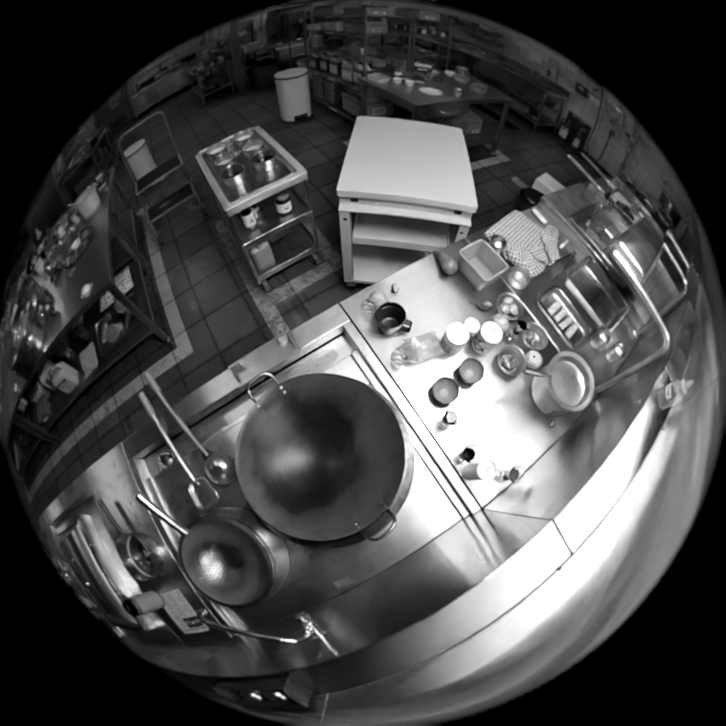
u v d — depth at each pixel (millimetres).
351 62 2045
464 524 924
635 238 698
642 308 1090
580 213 1334
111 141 3086
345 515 867
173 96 3890
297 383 991
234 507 999
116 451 1001
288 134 2779
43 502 1490
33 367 1095
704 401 384
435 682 329
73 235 1432
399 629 477
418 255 2042
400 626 488
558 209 1312
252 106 3117
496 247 1201
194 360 1974
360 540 855
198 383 1924
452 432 1045
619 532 419
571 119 2610
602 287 1241
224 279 2169
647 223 741
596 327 1176
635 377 832
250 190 1455
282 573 852
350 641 508
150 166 2443
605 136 2280
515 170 2627
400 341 1146
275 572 829
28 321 977
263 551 808
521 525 628
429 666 407
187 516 980
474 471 882
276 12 3931
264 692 332
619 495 539
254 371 1108
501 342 1147
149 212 2098
